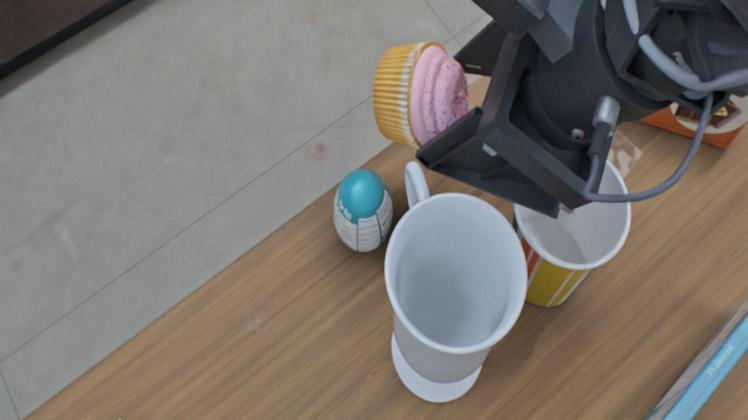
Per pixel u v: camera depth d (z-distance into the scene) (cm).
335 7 176.3
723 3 22.1
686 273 52.9
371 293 51.7
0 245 149.8
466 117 39.9
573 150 39.7
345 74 168.5
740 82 27.7
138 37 171.5
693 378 42.7
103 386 48.7
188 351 49.8
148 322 143.9
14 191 154.7
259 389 48.9
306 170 158.3
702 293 52.3
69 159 158.1
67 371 139.7
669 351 50.5
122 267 148.4
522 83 38.8
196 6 175.5
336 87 167.1
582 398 49.1
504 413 48.6
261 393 48.8
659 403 48.1
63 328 143.1
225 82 166.9
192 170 157.7
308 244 53.1
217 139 160.9
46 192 154.8
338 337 50.4
